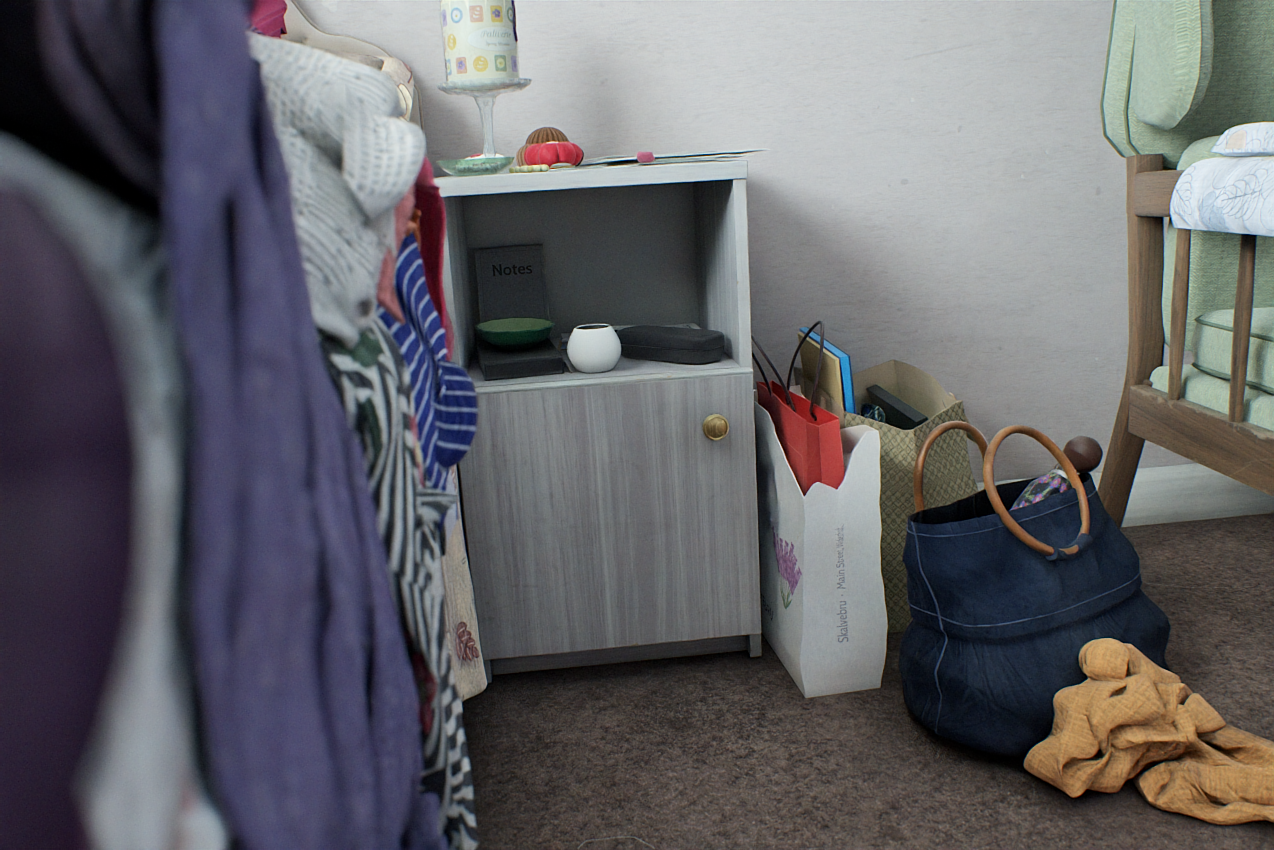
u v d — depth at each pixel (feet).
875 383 5.637
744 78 5.373
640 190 5.340
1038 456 6.015
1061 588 3.953
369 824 1.109
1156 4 4.466
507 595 4.503
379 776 1.347
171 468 0.641
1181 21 4.299
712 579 4.579
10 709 0.286
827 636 4.366
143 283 0.784
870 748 4.020
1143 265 4.928
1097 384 5.949
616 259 5.408
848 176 5.540
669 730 4.233
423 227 2.628
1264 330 4.324
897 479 4.662
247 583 0.764
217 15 0.777
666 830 3.601
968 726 3.827
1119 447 5.225
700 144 5.428
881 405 5.421
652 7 5.250
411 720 1.476
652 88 5.340
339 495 1.230
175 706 0.703
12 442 0.317
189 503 0.748
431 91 5.239
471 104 5.272
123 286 0.757
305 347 1.018
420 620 1.794
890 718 4.223
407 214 2.188
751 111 5.415
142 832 0.572
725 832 3.572
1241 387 4.225
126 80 0.778
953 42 5.434
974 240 5.687
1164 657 4.572
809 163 5.505
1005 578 3.912
